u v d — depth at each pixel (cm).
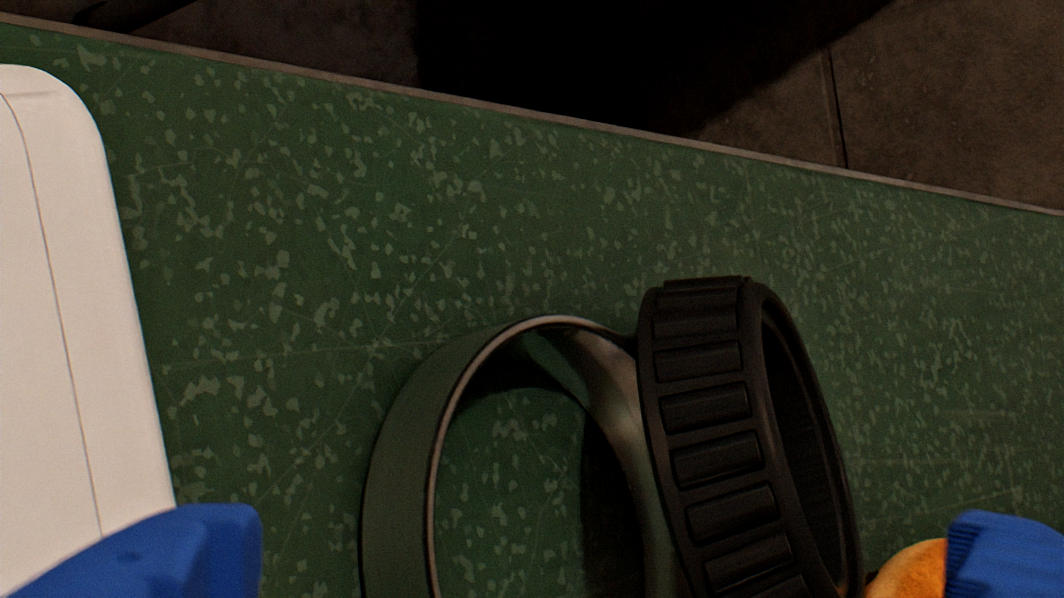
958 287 54.9
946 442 52.3
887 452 50.2
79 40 35.4
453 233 40.9
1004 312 56.3
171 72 36.6
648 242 45.5
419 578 35.8
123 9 128.7
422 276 39.9
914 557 45.5
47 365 20.0
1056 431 56.7
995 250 56.9
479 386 40.3
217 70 37.5
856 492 48.8
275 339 36.7
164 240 35.5
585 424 42.3
